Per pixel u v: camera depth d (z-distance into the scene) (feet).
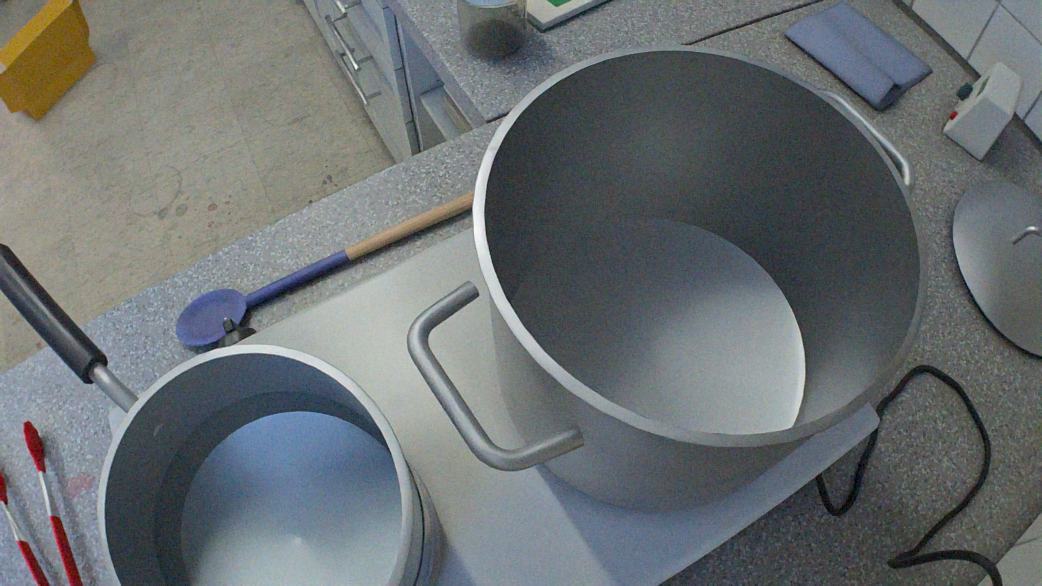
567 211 1.498
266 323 1.865
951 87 2.366
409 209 2.043
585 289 1.544
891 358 0.895
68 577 1.414
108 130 6.159
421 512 1.155
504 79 2.287
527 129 1.132
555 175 1.344
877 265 1.120
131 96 6.380
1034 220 1.974
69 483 1.615
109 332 1.844
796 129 1.205
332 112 6.152
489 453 0.902
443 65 2.348
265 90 6.319
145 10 7.113
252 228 5.553
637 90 1.233
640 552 1.336
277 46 6.627
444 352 1.544
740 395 1.428
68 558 1.460
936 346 1.832
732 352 1.477
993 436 1.691
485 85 2.273
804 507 1.625
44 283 5.301
